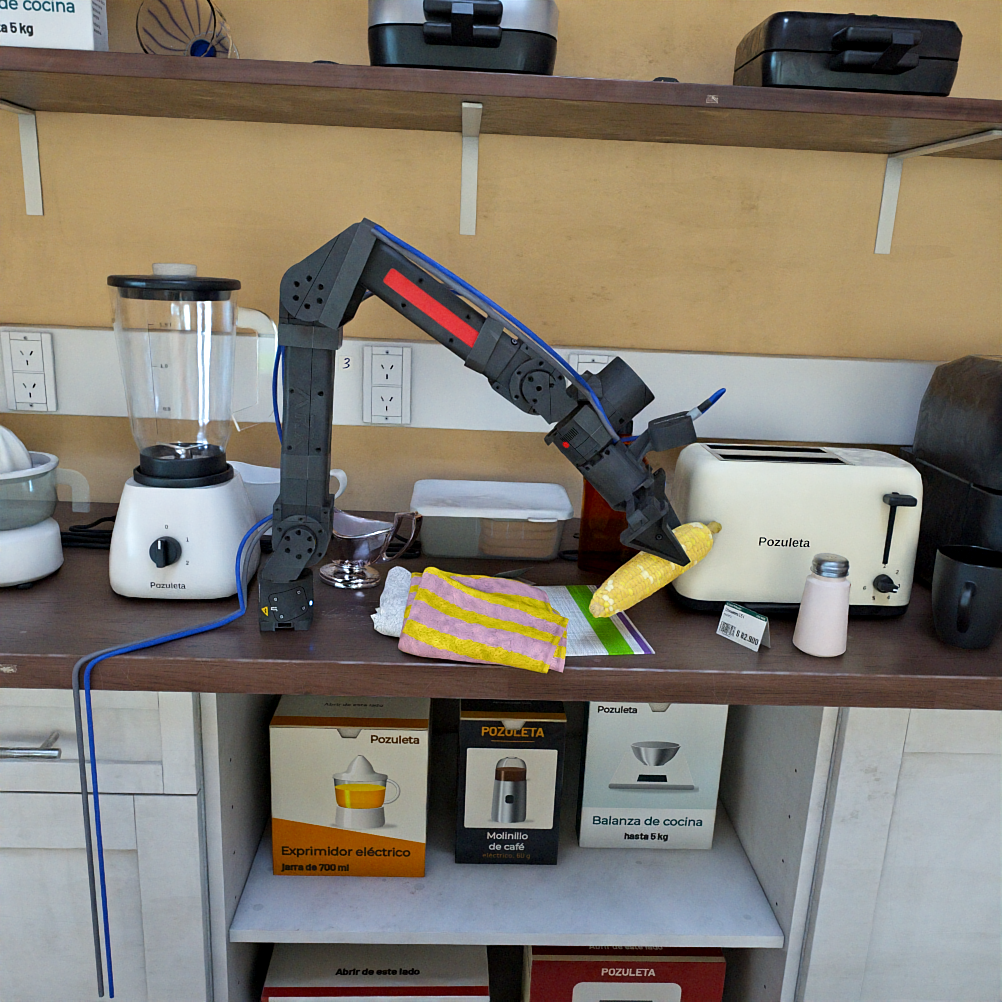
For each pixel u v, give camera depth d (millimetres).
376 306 1429
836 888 1095
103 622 1023
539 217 1403
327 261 909
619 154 1383
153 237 1390
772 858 1203
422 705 1228
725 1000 1382
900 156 1365
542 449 1497
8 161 1355
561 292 1433
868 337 1469
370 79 1032
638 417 1428
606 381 984
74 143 1352
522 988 1341
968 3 1346
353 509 1512
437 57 1080
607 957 1226
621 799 1286
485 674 962
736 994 1331
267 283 1414
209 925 1102
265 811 1323
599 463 996
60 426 1460
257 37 1324
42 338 1357
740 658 1004
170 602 1088
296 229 1395
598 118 1170
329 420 974
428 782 1284
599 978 1225
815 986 1131
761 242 1424
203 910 1077
